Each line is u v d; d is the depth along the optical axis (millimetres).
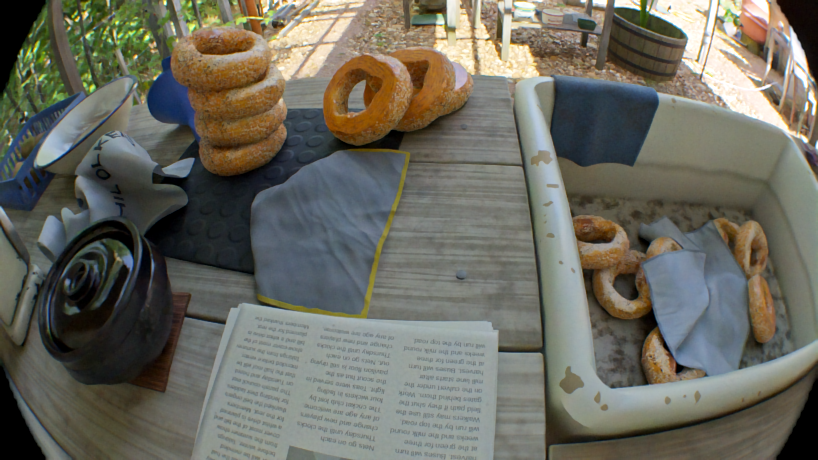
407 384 250
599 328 466
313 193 361
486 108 473
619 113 480
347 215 352
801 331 344
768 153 453
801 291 368
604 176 575
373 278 316
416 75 430
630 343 445
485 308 293
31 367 244
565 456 212
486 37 2709
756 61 3041
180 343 282
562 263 284
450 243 336
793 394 177
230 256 336
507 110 468
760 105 2167
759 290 386
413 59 416
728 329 401
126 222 250
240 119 369
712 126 455
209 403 242
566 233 303
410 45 2649
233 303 308
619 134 507
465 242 336
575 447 215
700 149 494
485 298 298
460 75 460
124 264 228
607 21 2014
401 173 393
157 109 449
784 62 2835
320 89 537
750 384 190
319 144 437
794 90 1751
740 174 508
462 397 242
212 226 363
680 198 583
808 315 330
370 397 245
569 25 2218
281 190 346
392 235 346
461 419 232
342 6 3534
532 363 260
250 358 267
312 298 304
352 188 369
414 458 216
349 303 302
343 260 319
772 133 420
